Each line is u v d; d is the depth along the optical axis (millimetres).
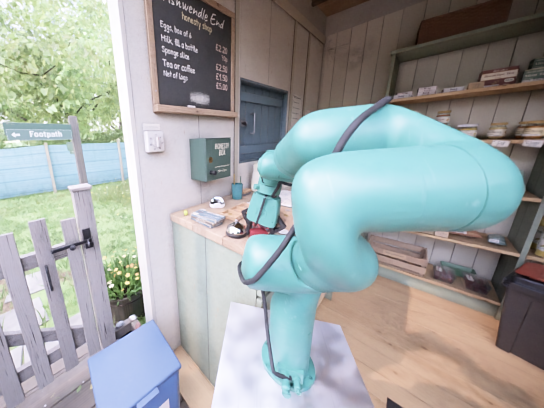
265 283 322
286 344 440
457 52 1454
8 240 834
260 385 458
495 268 1500
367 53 1813
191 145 1054
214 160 1033
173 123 979
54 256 971
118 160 8152
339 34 1937
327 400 428
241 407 422
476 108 1437
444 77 1517
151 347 845
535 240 1276
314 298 396
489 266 1519
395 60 1503
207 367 1062
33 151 6436
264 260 320
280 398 434
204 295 957
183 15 912
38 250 909
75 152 2511
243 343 554
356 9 1823
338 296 1601
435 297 1554
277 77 1550
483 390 990
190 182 1113
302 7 1643
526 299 1064
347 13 1873
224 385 461
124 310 1697
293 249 320
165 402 764
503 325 1148
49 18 4680
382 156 179
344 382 458
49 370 1018
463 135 185
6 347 885
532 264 1142
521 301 1079
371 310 1463
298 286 309
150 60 836
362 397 430
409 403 954
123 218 4284
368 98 1863
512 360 1113
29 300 915
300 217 196
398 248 1861
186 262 1028
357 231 181
